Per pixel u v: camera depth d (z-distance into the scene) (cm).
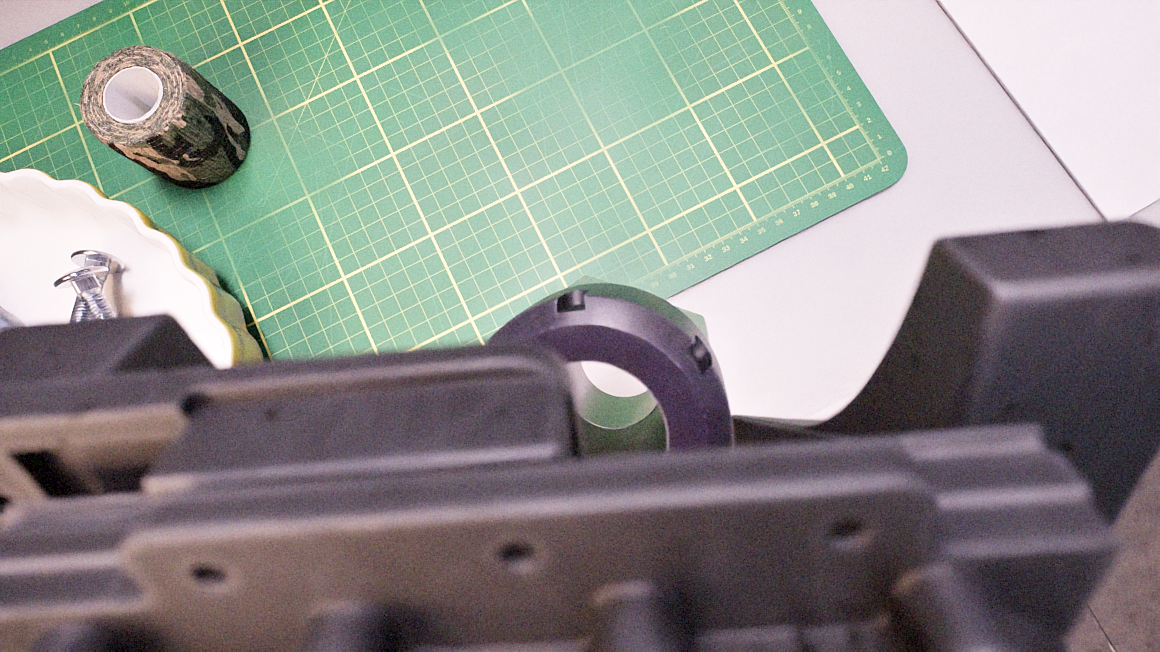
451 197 32.9
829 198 31.7
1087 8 32.6
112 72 29.6
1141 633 108.7
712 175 32.3
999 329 5.1
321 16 35.1
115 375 5.2
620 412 20.2
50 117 35.1
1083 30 32.4
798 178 32.0
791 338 31.0
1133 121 31.5
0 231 33.2
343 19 35.0
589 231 32.2
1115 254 5.2
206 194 33.8
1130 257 5.1
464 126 33.5
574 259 32.0
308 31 35.0
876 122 32.2
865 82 33.0
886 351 7.0
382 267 32.5
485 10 34.6
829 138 32.3
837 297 31.2
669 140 32.7
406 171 33.3
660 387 13.5
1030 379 5.4
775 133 32.5
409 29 34.7
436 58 34.3
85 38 35.8
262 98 34.5
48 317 32.3
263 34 35.1
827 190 31.8
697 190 32.2
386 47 34.6
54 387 5.2
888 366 7.0
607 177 32.6
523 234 32.4
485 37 34.3
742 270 31.7
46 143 34.8
